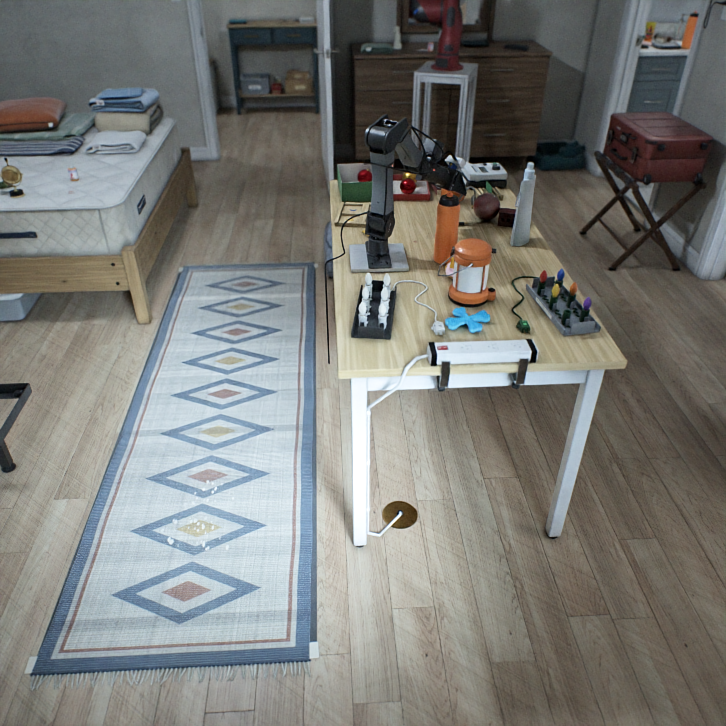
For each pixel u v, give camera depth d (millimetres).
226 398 2733
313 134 5901
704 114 3507
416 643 1825
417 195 2556
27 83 4916
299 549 2088
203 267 3723
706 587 1969
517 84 4633
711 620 1879
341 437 2534
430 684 1729
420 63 4519
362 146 4832
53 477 2365
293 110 6599
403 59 4499
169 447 2485
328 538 2129
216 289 3510
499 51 4542
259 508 2231
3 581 2000
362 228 2356
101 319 3270
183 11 4692
